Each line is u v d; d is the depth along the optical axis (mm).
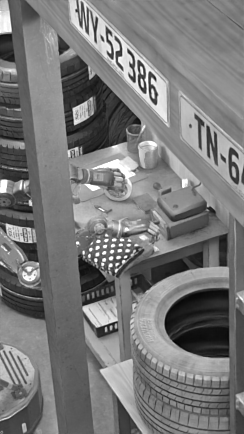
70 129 5505
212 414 4328
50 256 4017
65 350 4260
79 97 5464
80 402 4422
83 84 5435
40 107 3704
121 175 5090
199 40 2540
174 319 4760
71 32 3052
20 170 5548
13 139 5517
